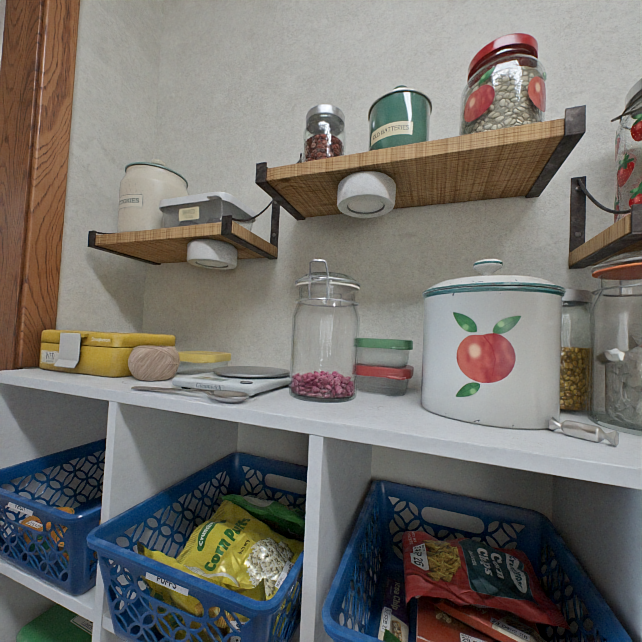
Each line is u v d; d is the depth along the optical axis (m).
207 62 0.800
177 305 0.795
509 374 0.327
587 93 0.511
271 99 0.726
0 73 0.642
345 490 0.417
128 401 0.422
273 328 0.694
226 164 0.762
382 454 0.590
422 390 0.409
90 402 0.694
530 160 0.430
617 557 0.321
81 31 0.673
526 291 0.328
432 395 0.380
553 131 0.380
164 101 0.846
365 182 0.468
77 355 0.546
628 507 0.305
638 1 0.494
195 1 0.824
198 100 0.804
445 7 0.597
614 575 0.325
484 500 0.511
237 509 0.499
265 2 0.745
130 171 0.659
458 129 0.578
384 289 0.612
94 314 0.716
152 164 0.656
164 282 0.814
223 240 0.585
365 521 0.453
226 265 0.632
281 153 0.709
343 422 0.322
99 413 0.713
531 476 0.505
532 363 0.326
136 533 0.467
